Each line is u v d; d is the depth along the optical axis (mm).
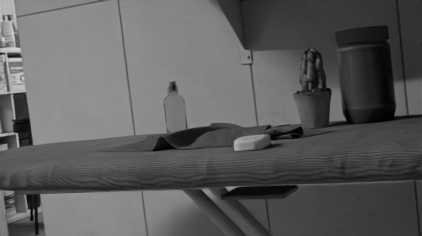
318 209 1238
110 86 1417
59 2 1453
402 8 1133
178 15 1326
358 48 951
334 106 1204
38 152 1116
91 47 1428
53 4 1460
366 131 852
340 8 1180
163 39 1347
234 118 1295
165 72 1353
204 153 800
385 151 665
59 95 1480
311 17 1205
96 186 829
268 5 1239
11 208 5153
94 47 1424
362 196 1199
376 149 673
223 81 1297
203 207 943
